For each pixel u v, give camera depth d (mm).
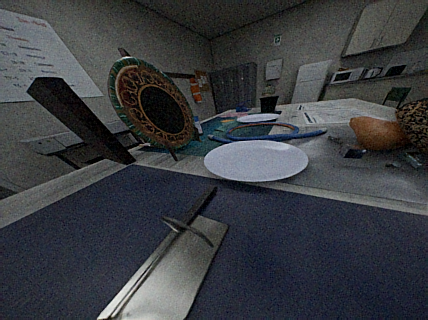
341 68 2603
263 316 82
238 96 3713
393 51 2419
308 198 160
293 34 2741
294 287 92
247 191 187
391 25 2093
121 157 327
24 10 1126
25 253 147
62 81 219
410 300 80
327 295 86
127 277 112
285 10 2557
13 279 124
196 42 2974
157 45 2203
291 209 150
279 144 290
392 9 1995
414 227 115
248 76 3262
